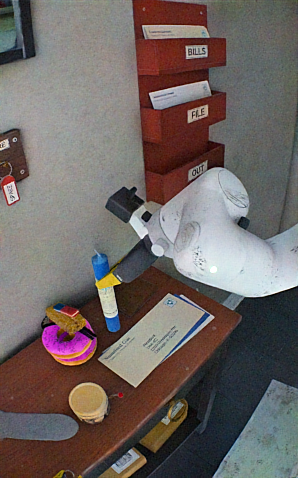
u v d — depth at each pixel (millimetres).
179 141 832
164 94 710
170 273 1071
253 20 876
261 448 473
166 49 584
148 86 670
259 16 894
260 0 860
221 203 350
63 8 441
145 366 610
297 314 1640
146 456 967
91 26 501
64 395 563
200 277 332
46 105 515
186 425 1064
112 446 475
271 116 1240
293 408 530
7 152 479
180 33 652
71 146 594
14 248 582
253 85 1030
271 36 1006
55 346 581
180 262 332
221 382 1365
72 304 767
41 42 448
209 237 316
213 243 314
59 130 558
